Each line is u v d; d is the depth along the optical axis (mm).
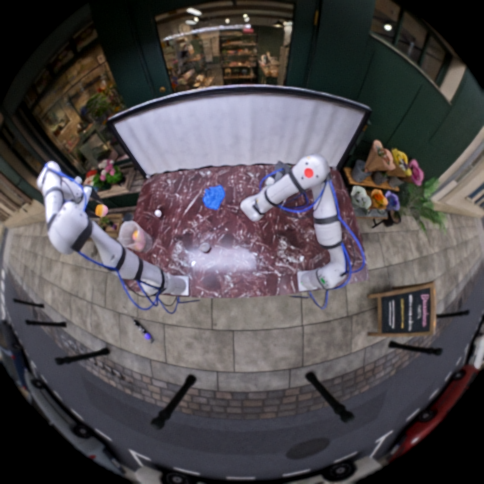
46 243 1859
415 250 1696
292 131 895
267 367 1298
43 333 989
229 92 613
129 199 1877
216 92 609
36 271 1560
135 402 945
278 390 1166
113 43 242
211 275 878
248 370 1290
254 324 1501
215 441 752
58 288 1508
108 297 1562
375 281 1591
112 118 602
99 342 1279
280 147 1028
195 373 1262
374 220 1825
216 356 1359
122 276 389
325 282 556
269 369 1287
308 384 1167
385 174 1219
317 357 1303
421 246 1711
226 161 1155
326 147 1002
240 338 1443
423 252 1665
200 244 949
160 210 1047
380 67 387
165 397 1073
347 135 866
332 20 221
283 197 527
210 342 1423
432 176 1142
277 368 1287
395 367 1005
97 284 1619
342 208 1028
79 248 233
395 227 1870
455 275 1324
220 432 854
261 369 1290
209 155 1090
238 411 1040
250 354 1368
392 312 1109
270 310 1554
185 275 878
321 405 990
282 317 1519
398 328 956
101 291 1585
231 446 704
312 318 1494
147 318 1500
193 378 1195
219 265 900
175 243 953
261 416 994
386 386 884
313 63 547
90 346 1217
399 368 968
